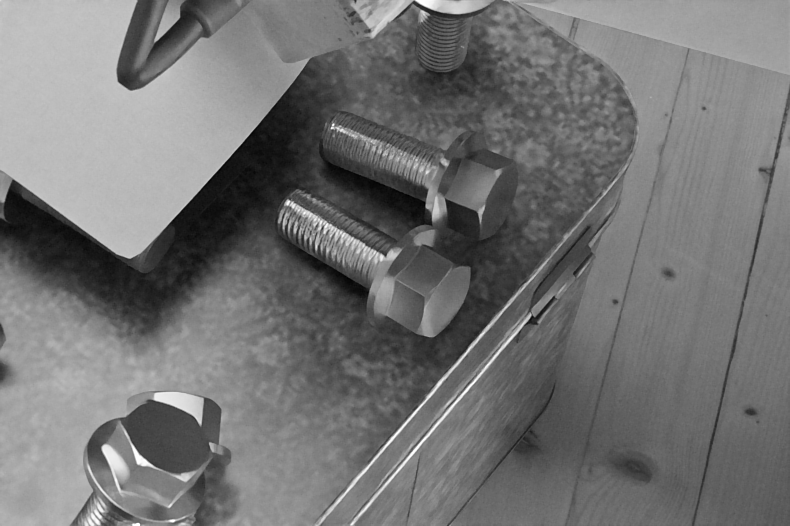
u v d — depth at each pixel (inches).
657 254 30.77
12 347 21.68
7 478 20.93
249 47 22.19
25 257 22.22
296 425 21.43
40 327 21.81
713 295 30.48
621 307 30.28
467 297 22.31
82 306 21.97
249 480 21.09
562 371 29.69
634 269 30.61
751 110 32.17
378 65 23.75
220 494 21.00
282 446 21.30
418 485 24.53
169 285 22.16
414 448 22.74
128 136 21.44
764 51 68.85
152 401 19.30
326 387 21.67
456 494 27.36
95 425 21.30
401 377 21.78
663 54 32.60
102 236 20.72
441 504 26.84
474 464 27.11
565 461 28.99
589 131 23.49
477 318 22.19
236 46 22.20
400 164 22.25
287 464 21.21
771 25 69.41
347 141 22.51
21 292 22.01
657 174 31.47
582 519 28.57
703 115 32.07
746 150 31.80
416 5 22.21
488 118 23.50
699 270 30.68
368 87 23.60
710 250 30.86
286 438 21.35
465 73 23.78
